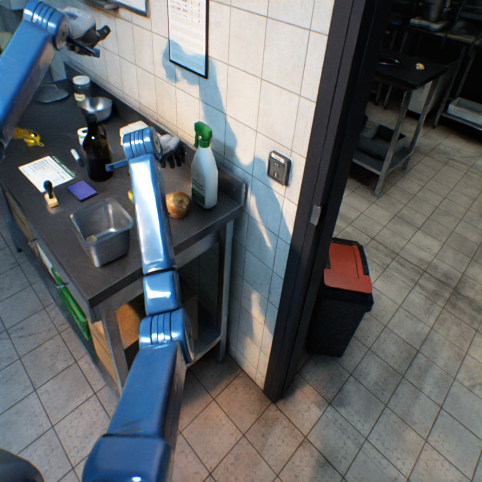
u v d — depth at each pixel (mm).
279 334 1482
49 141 1571
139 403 536
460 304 2299
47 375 1753
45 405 1648
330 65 886
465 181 3476
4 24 2764
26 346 1857
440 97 4562
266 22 988
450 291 2377
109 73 1775
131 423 497
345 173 1121
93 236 1108
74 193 1288
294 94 1006
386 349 2011
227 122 1258
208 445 1579
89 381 1748
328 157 994
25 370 1764
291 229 1214
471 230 2895
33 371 1762
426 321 2177
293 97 1012
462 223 2957
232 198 1346
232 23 1078
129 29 1502
